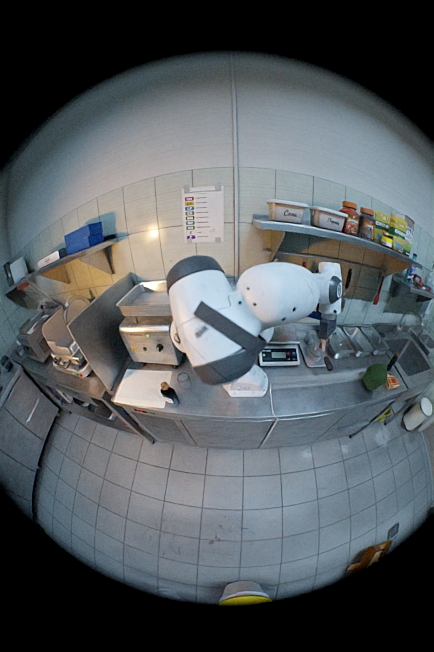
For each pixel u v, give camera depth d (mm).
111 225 730
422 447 646
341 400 661
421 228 515
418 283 648
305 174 557
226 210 714
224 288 251
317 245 782
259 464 1081
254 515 717
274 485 917
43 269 581
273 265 234
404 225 428
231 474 1022
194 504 797
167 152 506
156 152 498
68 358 643
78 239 586
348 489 723
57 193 495
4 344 697
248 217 731
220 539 540
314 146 439
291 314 238
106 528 390
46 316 917
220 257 865
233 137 464
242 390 739
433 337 922
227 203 692
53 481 514
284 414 646
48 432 951
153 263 887
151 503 747
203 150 514
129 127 347
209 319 226
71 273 894
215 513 741
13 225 459
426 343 975
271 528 600
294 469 1007
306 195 628
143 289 814
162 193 651
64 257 614
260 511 742
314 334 915
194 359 245
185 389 761
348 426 862
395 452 807
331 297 429
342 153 421
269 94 232
